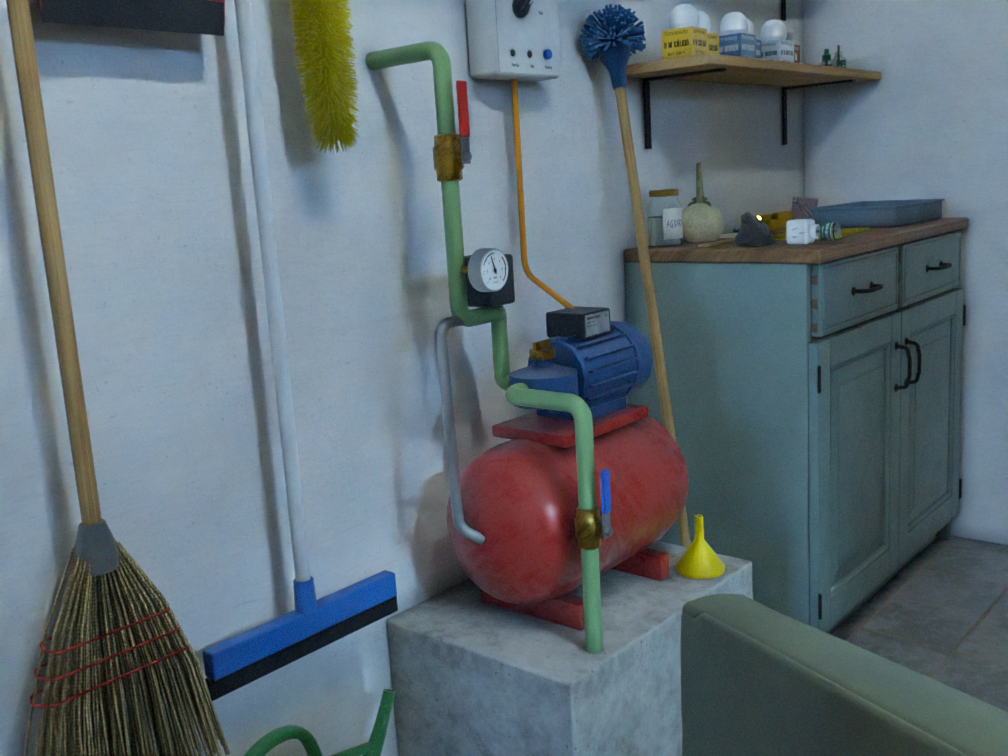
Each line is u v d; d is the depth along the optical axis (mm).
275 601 1537
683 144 2328
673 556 1912
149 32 1313
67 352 1178
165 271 1356
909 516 2410
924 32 2551
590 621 1534
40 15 1206
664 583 1790
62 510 1272
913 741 565
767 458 2030
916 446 2397
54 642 1196
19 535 1234
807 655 737
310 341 1550
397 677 1719
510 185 1878
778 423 2000
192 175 1376
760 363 2002
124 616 1254
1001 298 2545
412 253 1700
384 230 1649
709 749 907
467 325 1582
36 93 1129
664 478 1741
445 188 1527
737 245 2076
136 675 1287
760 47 2293
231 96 1413
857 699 635
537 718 1514
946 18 2512
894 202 2609
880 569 2268
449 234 1539
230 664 1380
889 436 2253
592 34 1968
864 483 2161
